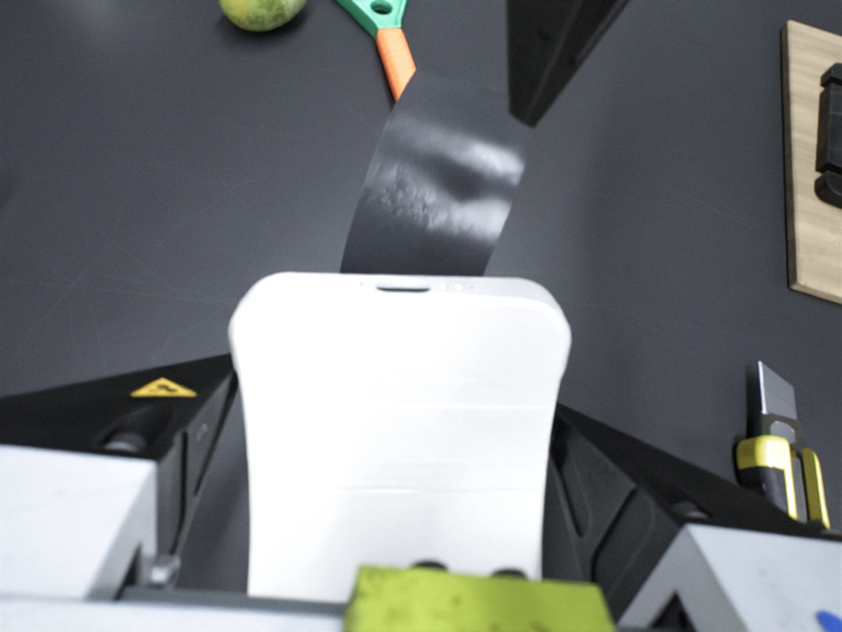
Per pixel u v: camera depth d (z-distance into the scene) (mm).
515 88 96
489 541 142
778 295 318
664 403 277
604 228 318
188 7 339
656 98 372
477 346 123
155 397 102
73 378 237
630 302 299
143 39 322
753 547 88
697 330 299
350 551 140
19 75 298
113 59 313
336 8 359
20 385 232
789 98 383
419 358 124
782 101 392
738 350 297
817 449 280
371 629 51
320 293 116
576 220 317
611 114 359
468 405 132
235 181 292
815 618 79
